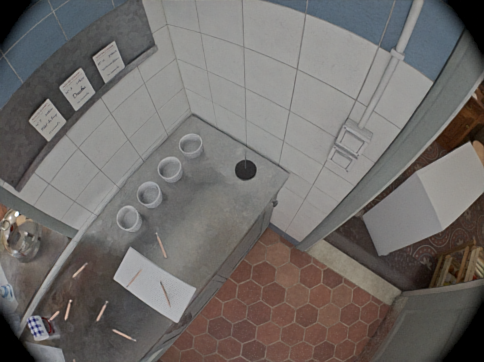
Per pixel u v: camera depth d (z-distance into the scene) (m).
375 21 0.294
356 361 1.195
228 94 0.764
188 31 0.614
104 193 0.839
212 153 0.945
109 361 0.598
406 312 1.136
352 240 1.641
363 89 0.430
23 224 0.669
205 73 0.744
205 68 0.722
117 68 0.583
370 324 1.350
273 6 0.399
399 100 0.384
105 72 0.555
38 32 0.316
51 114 0.470
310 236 1.257
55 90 0.452
